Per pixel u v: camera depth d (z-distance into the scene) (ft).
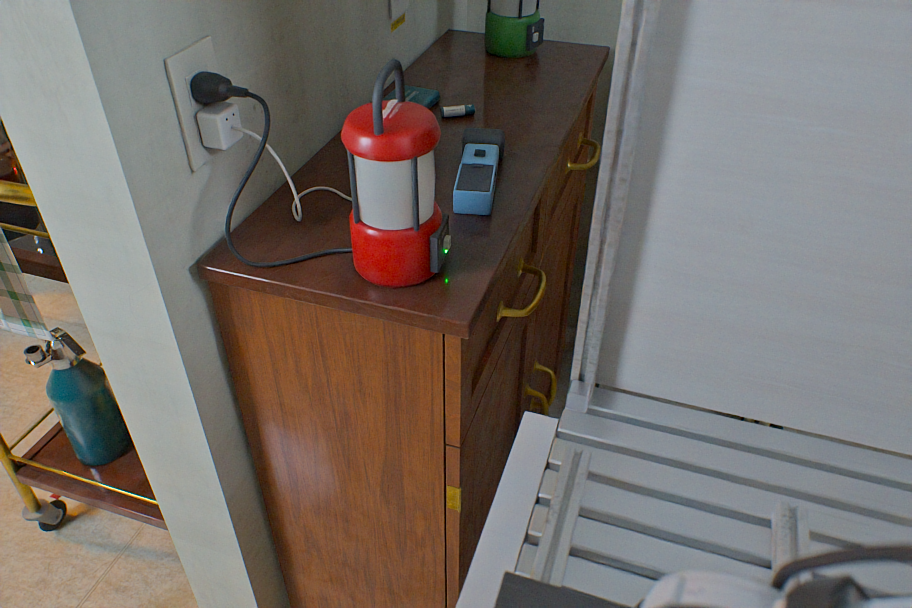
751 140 1.569
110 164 2.153
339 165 3.054
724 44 1.475
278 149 2.951
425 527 3.040
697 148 1.617
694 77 1.530
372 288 2.381
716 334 1.887
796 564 0.886
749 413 2.003
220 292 2.592
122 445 4.531
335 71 3.281
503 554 1.693
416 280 2.367
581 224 5.544
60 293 6.951
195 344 2.676
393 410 2.660
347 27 3.307
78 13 1.894
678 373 2.002
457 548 3.063
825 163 1.547
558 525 1.678
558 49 4.148
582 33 4.714
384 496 3.006
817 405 1.915
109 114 2.060
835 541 1.733
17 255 3.147
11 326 3.174
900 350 1.746
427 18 4.221
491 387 3.023
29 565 4.702
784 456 1.925
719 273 1.781
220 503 3.143
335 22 3.192
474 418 2.809
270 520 3.437
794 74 1.466
